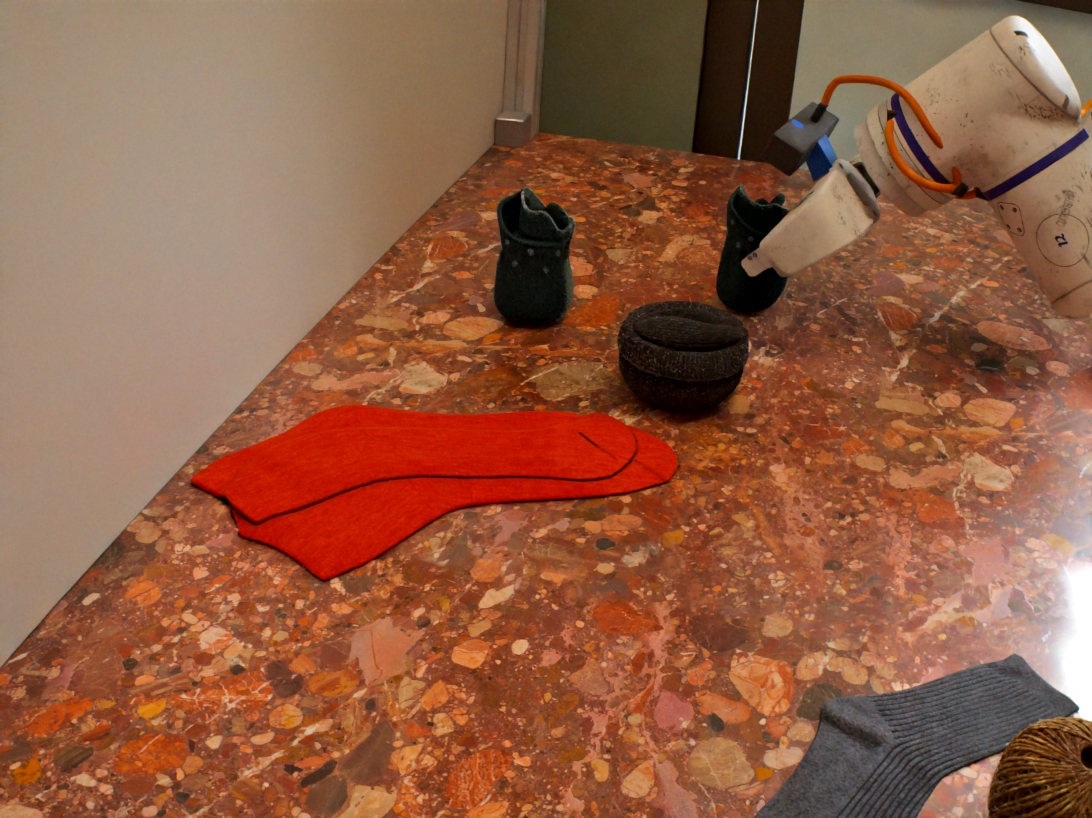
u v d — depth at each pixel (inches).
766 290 42.77
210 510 30.78
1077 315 36.49
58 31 23.16
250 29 31.76
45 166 23.74
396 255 46.41
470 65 53.37
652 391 35.77
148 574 28.24
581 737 24.57
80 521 27.52
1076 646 27.83
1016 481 34.52
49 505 26.07
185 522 30.23
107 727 23.67
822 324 43.32
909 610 28.88
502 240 40.23
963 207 56.69
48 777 22.27
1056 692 26.06
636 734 24.74
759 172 58.73
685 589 29.20
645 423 36.19
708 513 32.17
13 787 21.92
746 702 25.76
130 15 25.73
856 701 25.76
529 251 39.85
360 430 33.73
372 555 29.35
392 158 45.36
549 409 36.57
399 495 31.43
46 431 25.51
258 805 22.27
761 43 62.34
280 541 29.51
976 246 51.97
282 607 27.59
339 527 29.99
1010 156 35.49
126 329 28.30
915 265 49.26
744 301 42.83
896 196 38.14
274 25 33.17
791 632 27.95
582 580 29.28
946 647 27.67
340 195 40.78
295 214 37.28
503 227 39.90
